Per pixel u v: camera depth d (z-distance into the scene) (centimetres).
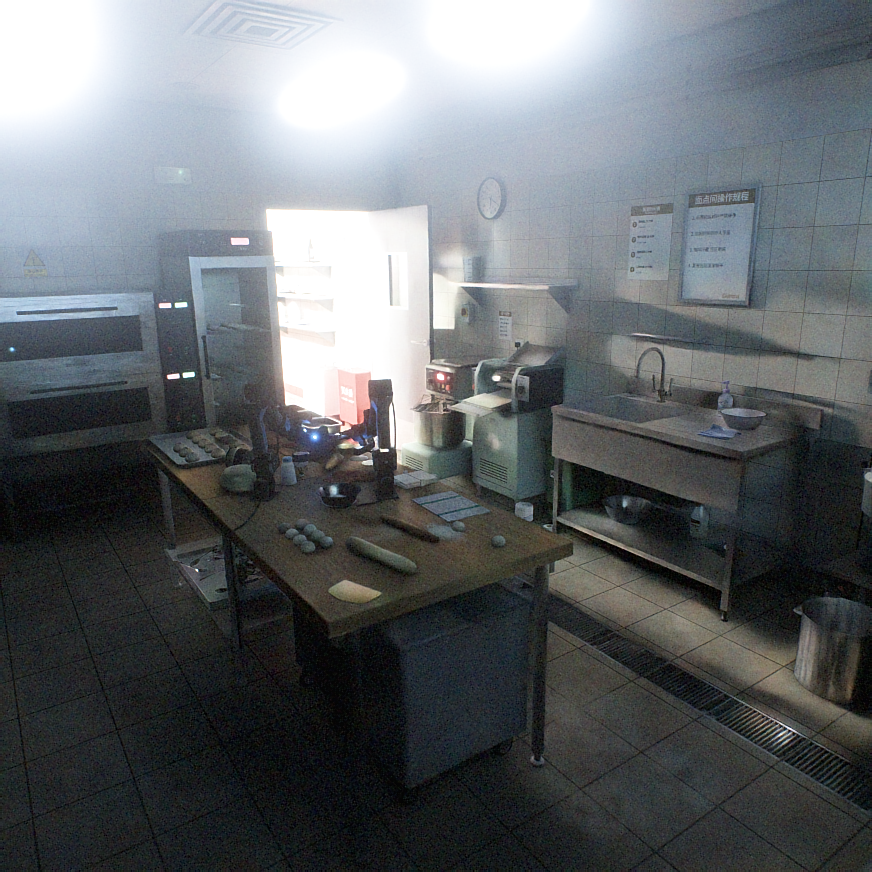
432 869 196.2
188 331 457.8
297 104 498.2
